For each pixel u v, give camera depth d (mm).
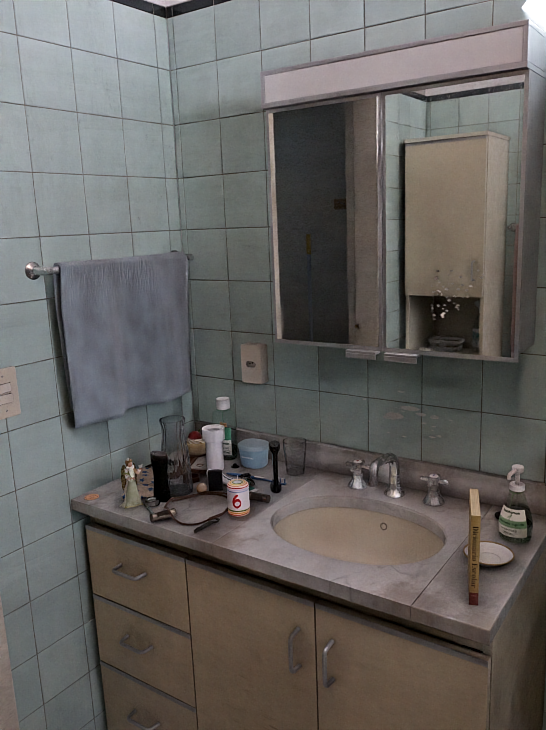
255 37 1738
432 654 1228
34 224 1595
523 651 1392
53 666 1763
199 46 1844
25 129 1552
